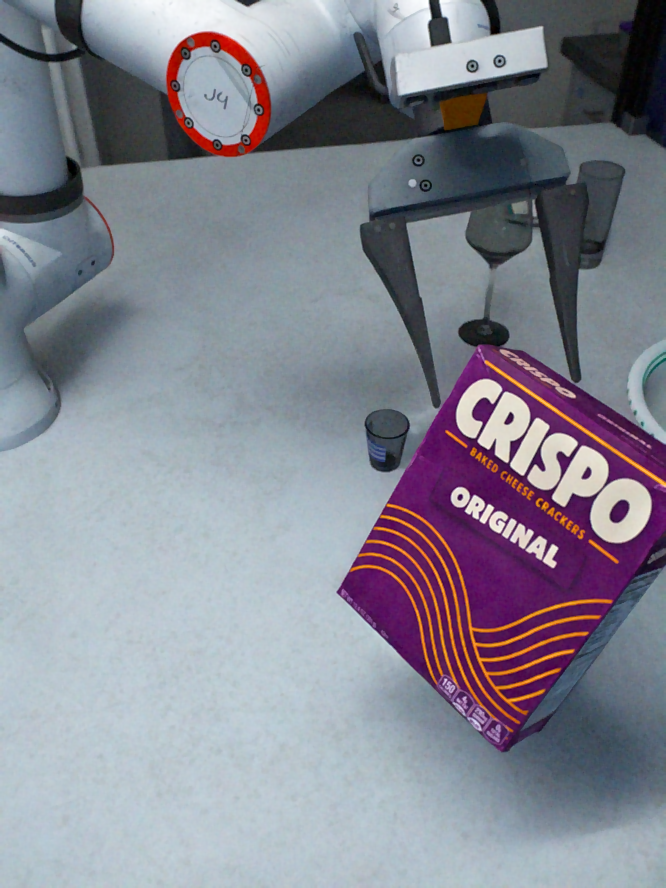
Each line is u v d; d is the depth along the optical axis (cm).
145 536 84.6
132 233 133.7
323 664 73.2
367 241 53.9
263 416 98.9
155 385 103.5
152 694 71.0
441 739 67.8
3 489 89.7
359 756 66.7
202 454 93.9
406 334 111.9
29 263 90.1
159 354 108.5
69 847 61.4
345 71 61.2
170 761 66.5
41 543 83.9
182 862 60.6
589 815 63.1
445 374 105.1
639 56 157.4
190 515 86.8
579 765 66.1
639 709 69.8
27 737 68.0
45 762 66.4
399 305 53.8
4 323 88.2
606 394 102.0
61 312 116.1
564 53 199.8
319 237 132.5
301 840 61.8
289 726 68.7
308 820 62.9
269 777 65.4
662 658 73.6
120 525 85.7
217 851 61.2
